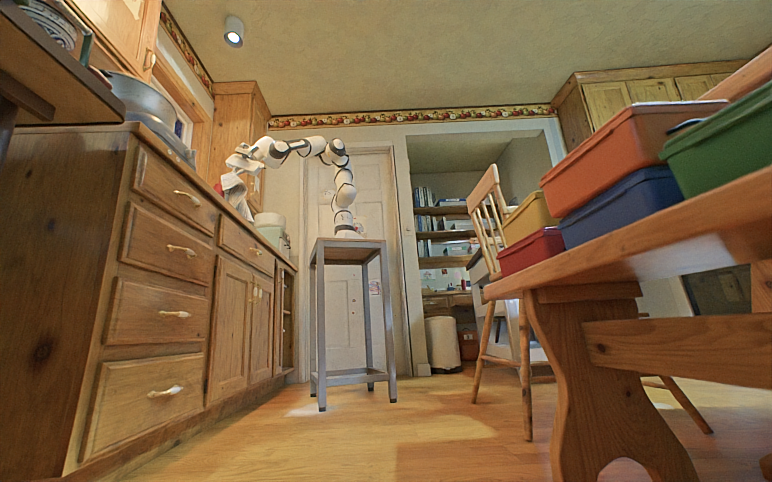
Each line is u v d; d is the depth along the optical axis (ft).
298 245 8.563
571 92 9.032
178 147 3.319
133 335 2.430
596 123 8.320
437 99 9.386
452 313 11.974
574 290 2.145
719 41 8.092
